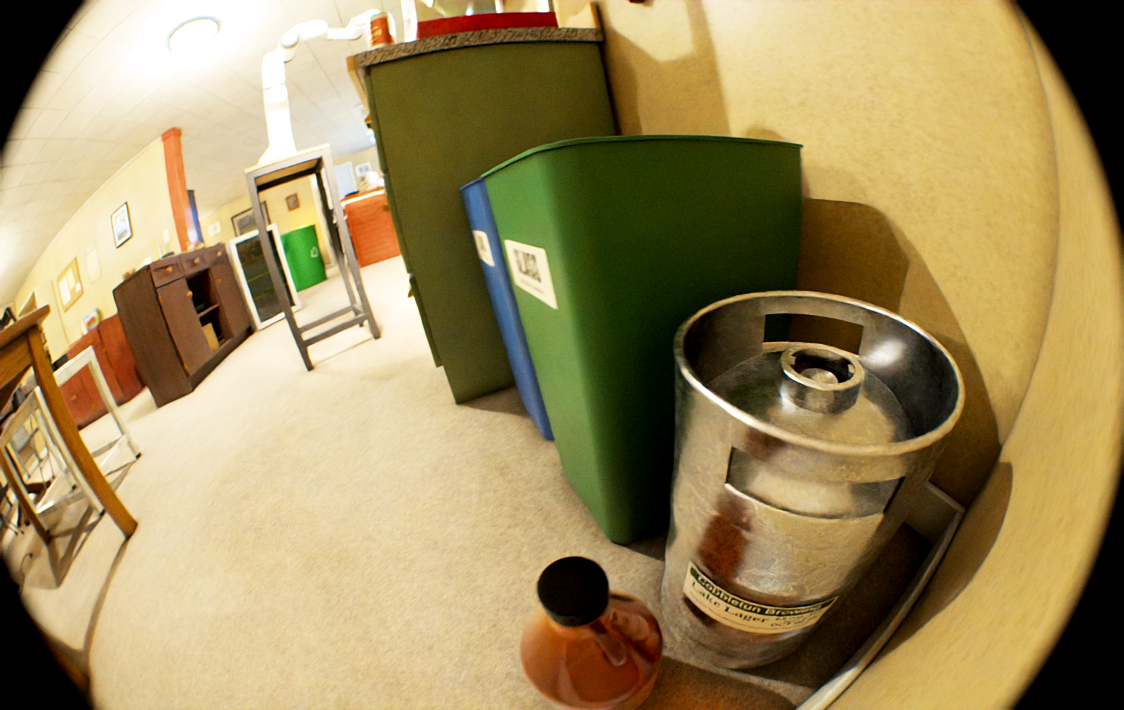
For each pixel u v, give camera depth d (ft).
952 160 0.610
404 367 4.019
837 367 0.755
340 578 1.559
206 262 6.029
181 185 5.942
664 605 1.196
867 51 0.710
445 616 1.363
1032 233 0.345
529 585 1.490
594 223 0.903
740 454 0.706
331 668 1.047
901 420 0.587
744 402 0.797
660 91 2.058
